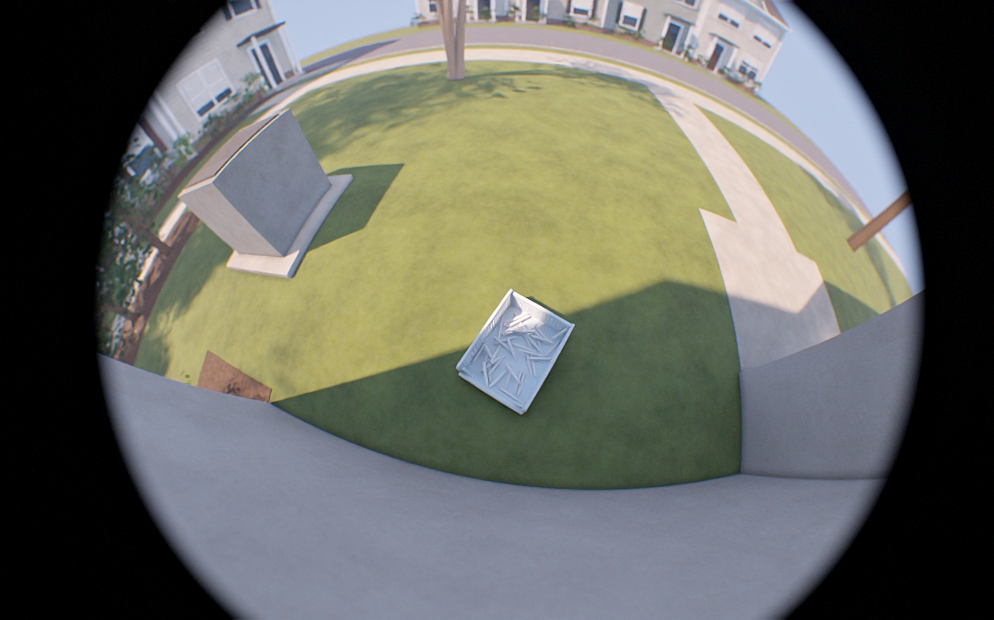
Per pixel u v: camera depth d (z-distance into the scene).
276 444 0.514
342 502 0.384
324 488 0.410
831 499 0.220
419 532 0.372
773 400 0.787
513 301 1.178
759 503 0.418
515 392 1.040
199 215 0.854
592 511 0.618
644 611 0.159
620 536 0.426
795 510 0.278
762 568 0.150
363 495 0.462
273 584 0.097
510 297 1.144
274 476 0.341
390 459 0.875
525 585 0.249
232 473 0.249
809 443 0.503
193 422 0.298
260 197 0.981
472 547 0.358
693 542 0.327
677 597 0.170
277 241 1.208
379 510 0.415
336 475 0.515
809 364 0.615
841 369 0.440
